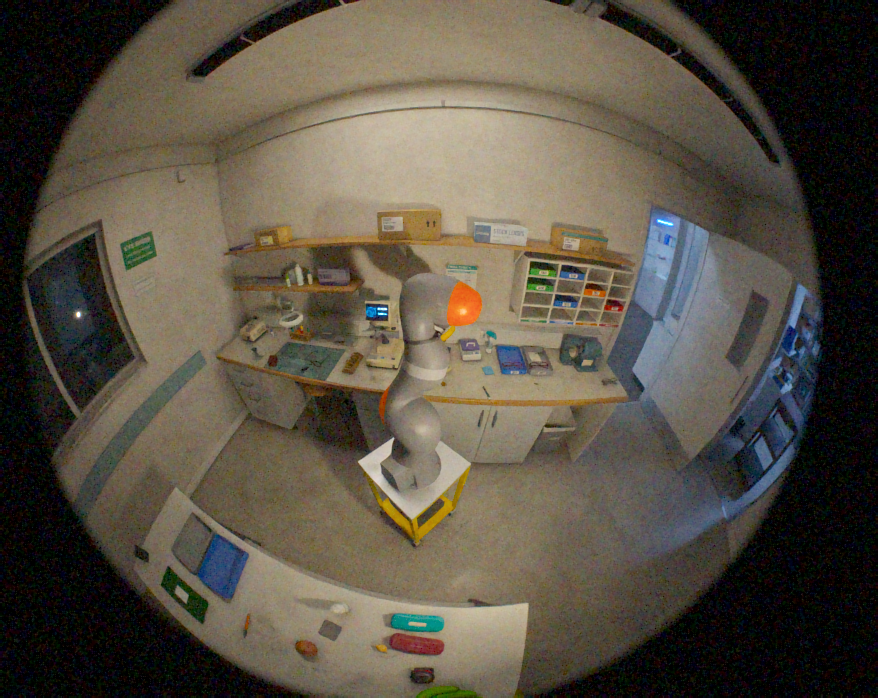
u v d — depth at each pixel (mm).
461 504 1382
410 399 724
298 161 1336
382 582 840
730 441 860
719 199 777
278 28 294
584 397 1167
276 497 1299
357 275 1696
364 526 1215
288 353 1592
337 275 1549
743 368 603
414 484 827
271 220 1571
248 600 230
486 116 1079
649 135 833
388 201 1420
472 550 1048
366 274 1683
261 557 426
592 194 1173
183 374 1268
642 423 1706
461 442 1488
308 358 1551
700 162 727
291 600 303
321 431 1838
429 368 631
